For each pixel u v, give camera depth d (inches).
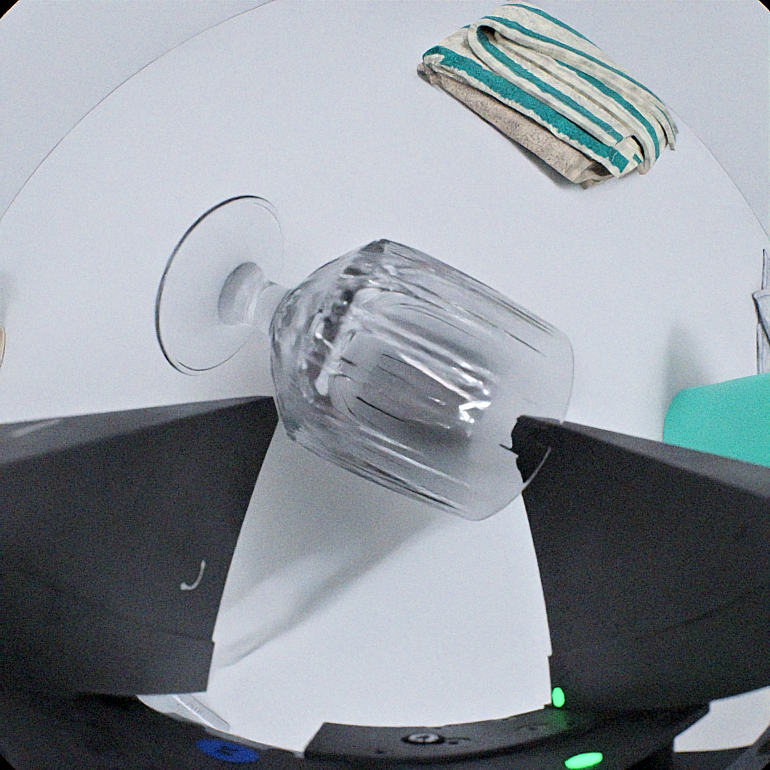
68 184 6.38
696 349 6.23
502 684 5.31
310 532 5.64
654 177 6.81
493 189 6.42
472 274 6.18
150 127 6.59
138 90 6.92
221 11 6.84
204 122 6.56
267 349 5.94
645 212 6.59
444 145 6.52
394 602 5.53
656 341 6.19
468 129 6.62
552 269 6.25
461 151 6.52
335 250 6.16
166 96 6.78
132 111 6.74
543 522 2.77
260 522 5.63
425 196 6.34
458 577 5.61
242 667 5.22
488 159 6.52
